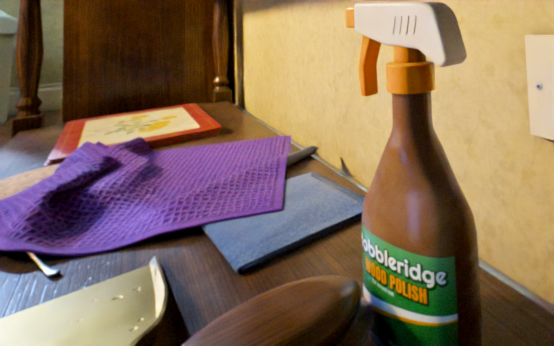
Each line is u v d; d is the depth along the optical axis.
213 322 0.200
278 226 0.374
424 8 0.232
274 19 0.900
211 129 0.729
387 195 0.238
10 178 0.502
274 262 0.332
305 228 0.370
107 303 0.286
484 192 0.375
